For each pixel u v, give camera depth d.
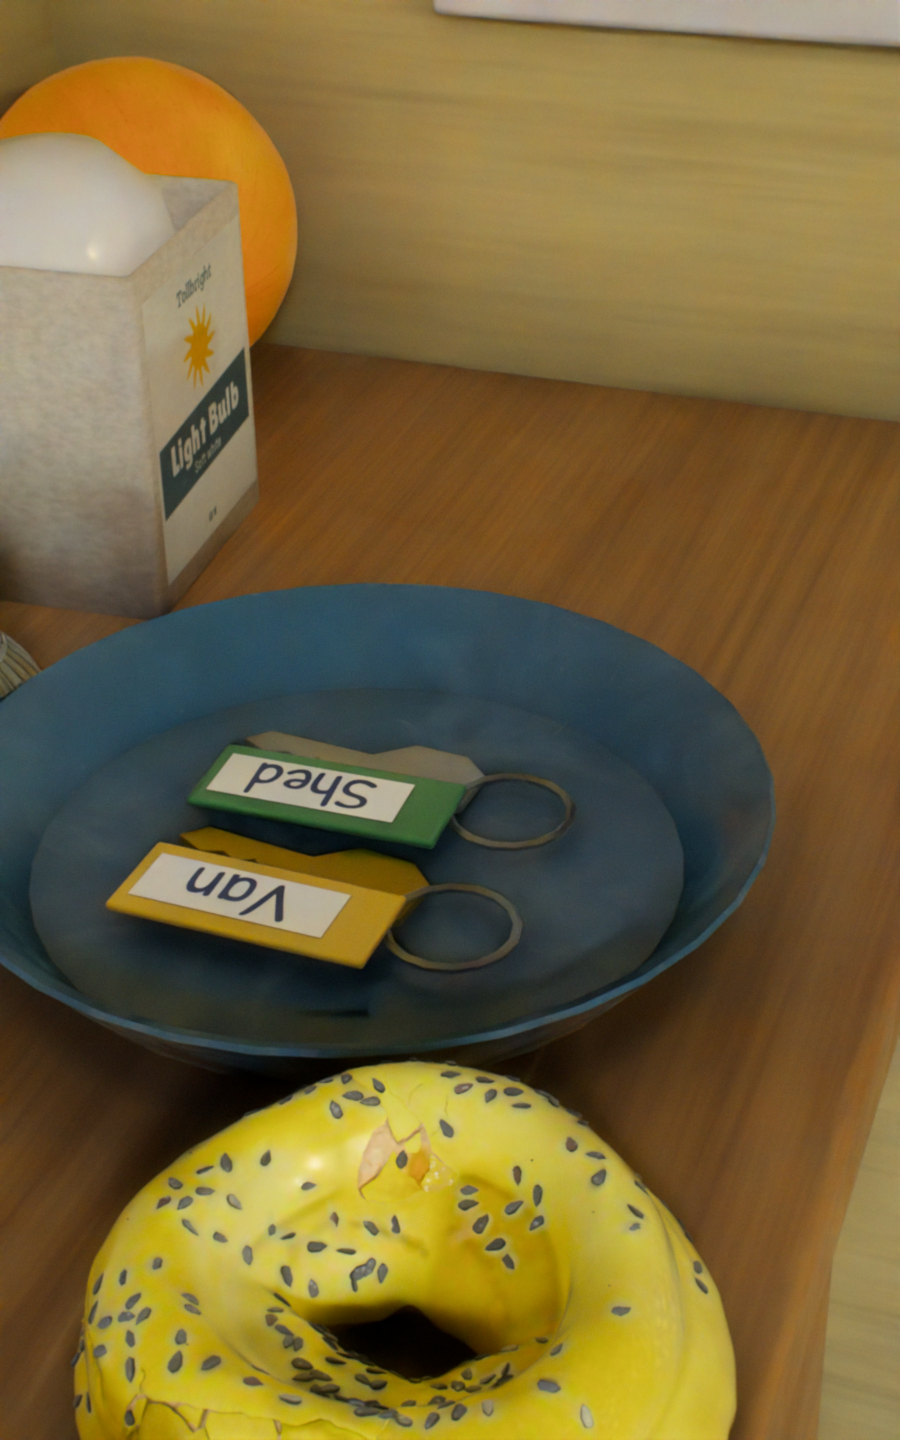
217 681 0.496
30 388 0.514
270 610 0.502
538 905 0.434
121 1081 0.398
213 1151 0.334
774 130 0.602
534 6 0.600
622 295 0.641
